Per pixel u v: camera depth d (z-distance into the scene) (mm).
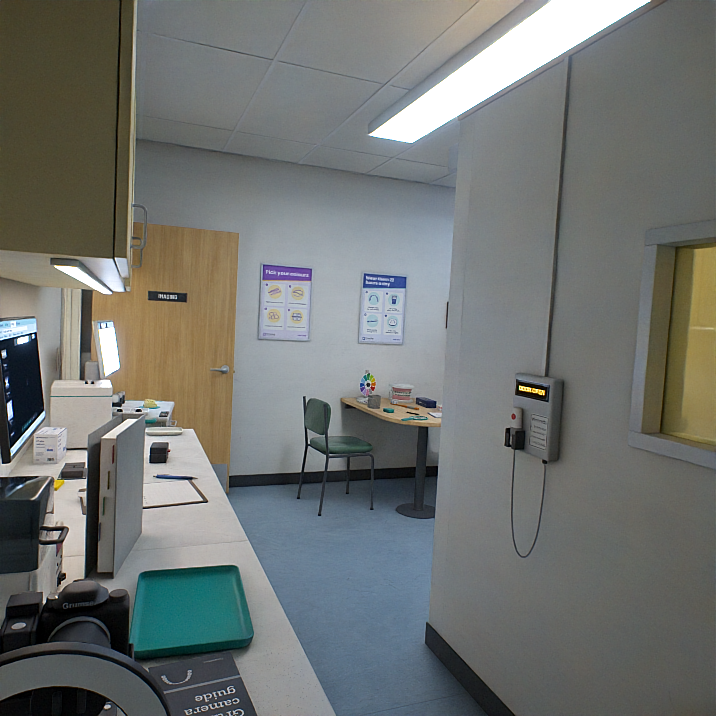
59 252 828
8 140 795
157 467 1938
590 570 1684
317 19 2448
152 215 4382
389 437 5252
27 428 1486
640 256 1549
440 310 5341
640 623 1516
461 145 2421
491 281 2191
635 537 1539
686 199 1424
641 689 1508
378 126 3541
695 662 1368
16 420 1364
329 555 3491
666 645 1442
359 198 4971
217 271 4406
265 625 984
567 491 1781
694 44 1415
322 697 804
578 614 1724
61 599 664
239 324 4683
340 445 4302
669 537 1442
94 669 468
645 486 1513
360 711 2110
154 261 4237
